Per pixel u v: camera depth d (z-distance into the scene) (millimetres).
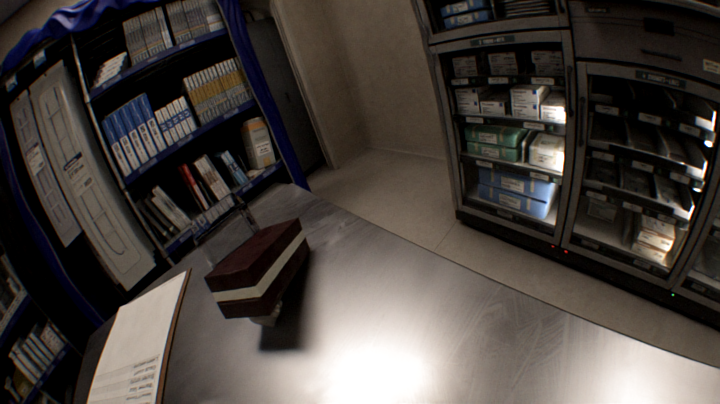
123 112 767
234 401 135
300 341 177
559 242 855
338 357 157
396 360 142
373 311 184
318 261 259
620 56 355
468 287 170
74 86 596
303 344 174
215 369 164
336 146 2874
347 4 2124
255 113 1644
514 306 140
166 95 1331
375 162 2711
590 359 80
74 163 593
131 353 182
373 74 2440
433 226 1530
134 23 696
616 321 529
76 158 600
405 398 117
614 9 294
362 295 201
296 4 2183
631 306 518
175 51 900
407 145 2598
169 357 181
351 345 163
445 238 1402
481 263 1148
